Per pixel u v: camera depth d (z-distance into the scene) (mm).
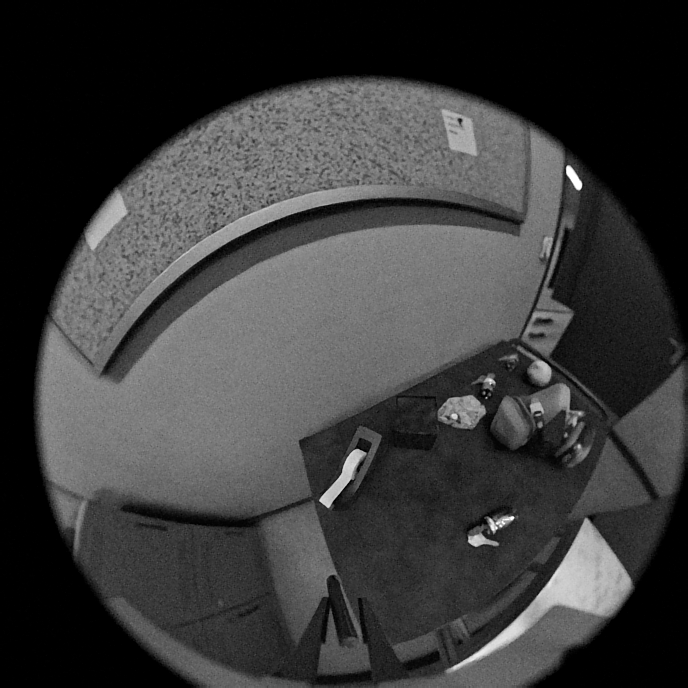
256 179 64
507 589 396
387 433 333
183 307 130
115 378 105
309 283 197
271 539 855
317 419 428
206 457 337
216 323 172
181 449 277
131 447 183
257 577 586
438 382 385
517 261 268
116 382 109
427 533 204
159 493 328
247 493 589
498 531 171
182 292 118
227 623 241
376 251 193
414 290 266
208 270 120
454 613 113
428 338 377
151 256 59
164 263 76
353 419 374
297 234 140
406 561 184
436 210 155
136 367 126
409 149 67
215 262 119
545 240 210
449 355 466
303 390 339
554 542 432
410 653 297
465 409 310
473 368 388
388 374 416
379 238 178
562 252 1724
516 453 235
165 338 138
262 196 83
